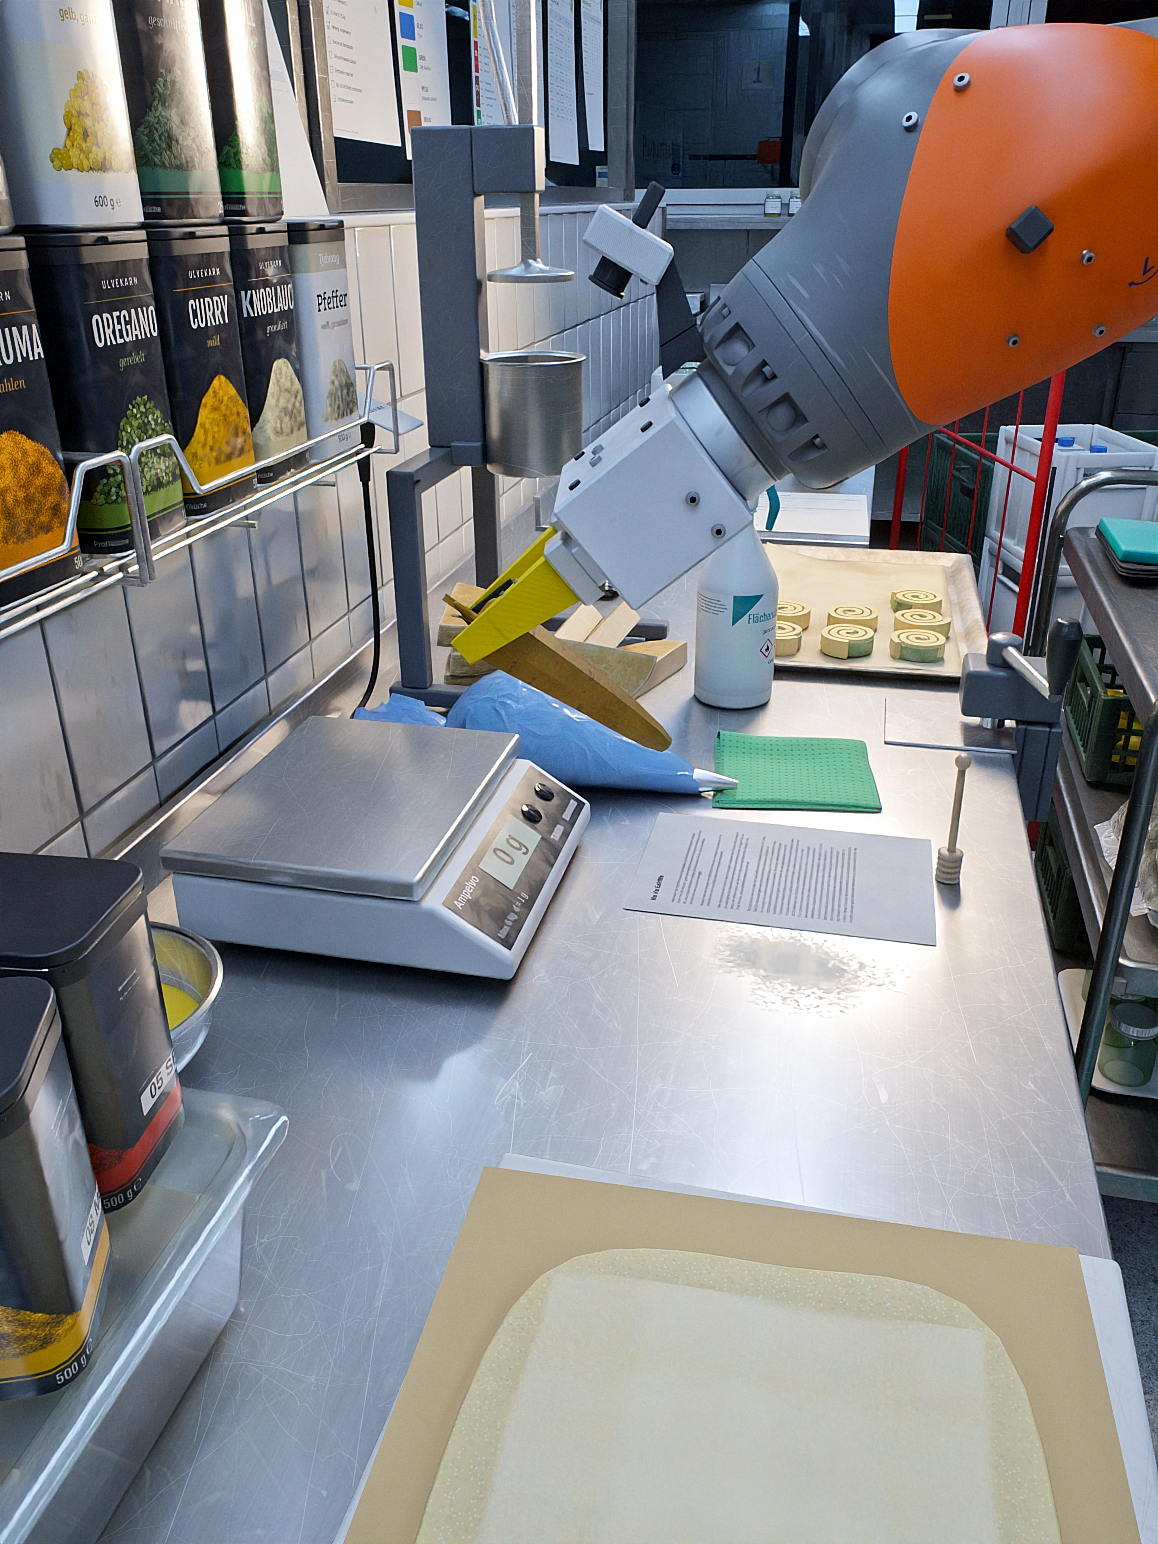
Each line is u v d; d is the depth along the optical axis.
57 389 0.748
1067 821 1.763
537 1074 0.774
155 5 0.774
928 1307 0.577
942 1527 0.482
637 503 0.520
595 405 2.516
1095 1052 1.453
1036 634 2.144
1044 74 0.441
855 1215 0.638
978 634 1.489
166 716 1.040
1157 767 1.290
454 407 1.296
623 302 2.688
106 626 0.944
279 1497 0.523
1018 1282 0.596
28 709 0.864
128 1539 0.507
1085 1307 0.582
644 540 0.527
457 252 1.228
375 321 1.389
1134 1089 1.685
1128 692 1.457
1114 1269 0.604
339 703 1.307
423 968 0.857
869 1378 0.542
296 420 1.020
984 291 0.461
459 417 1.299
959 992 0.851
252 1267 0.636
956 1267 0.605
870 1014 0.829
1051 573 2.093
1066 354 0.491
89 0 0.709
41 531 0.714
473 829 0.933
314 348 1.036
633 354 2.851
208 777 1.056
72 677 0.909
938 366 0.482
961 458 2.655
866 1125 0.730
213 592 1.096
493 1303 0.586
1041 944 0.904
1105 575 1.823
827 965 0.880
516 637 0.568
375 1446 0.522
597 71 2.693
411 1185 0.688
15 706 0.850
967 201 0.450
